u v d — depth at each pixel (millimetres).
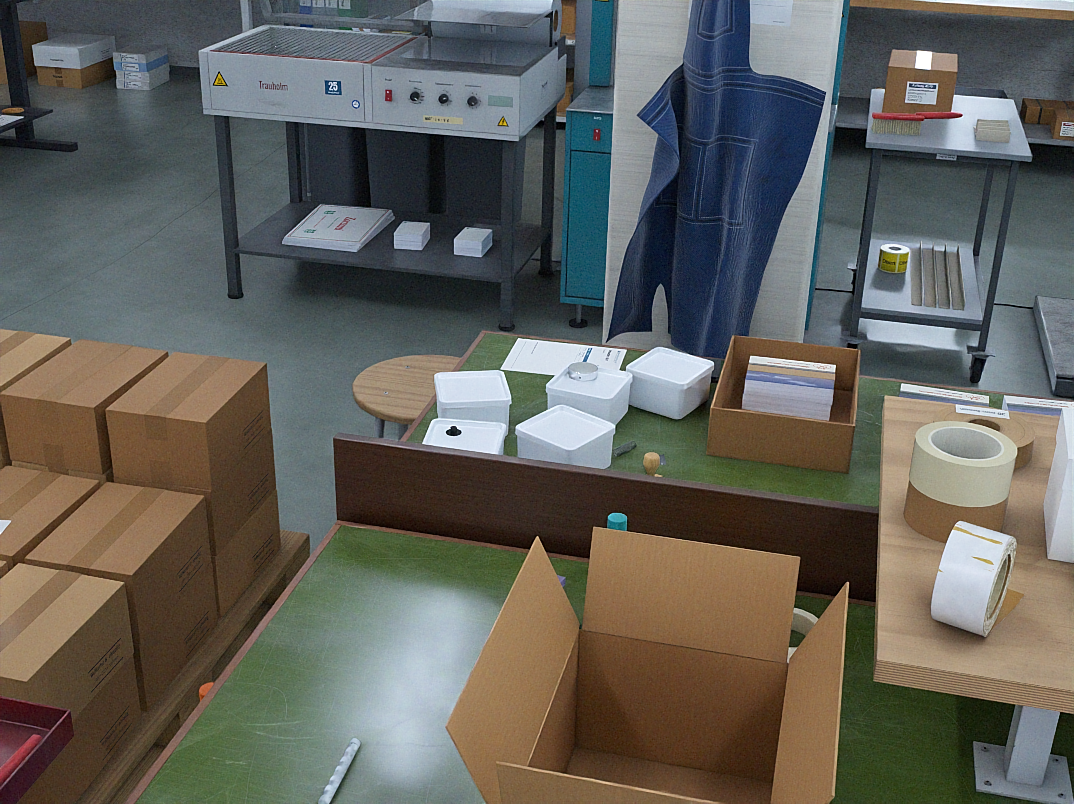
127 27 8396
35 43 8336
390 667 1591
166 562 2618
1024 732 1399
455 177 5647
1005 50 7207
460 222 5274
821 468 2104
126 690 2529
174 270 5266
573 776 1041
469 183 5644
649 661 1391
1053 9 6316
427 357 3032
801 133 2798
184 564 2698
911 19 7257
